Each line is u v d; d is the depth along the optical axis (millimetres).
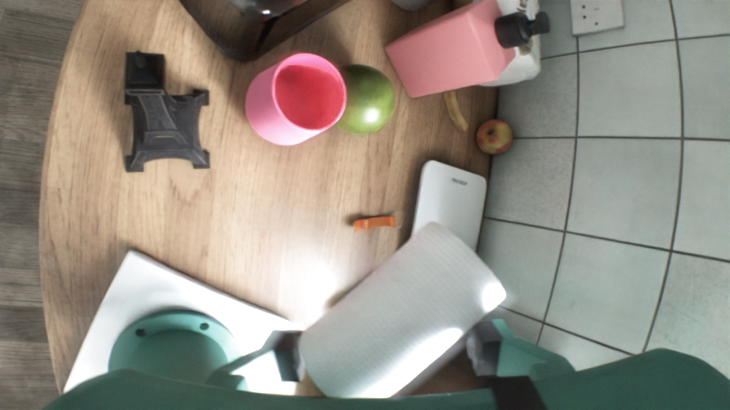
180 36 193
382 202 350
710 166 222
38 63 569
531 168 431
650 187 284
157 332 191
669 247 258
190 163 216
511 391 58
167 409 56
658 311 257
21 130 571
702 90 226
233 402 61
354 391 87
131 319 186
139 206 194
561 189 388
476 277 90
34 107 588
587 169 357
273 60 246
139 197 193
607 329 305
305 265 295
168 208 209
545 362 76
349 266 331
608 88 331
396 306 92
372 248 349
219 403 61
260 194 258
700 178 232
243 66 230
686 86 243
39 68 575
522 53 309
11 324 570
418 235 109
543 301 389
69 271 161
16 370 566
